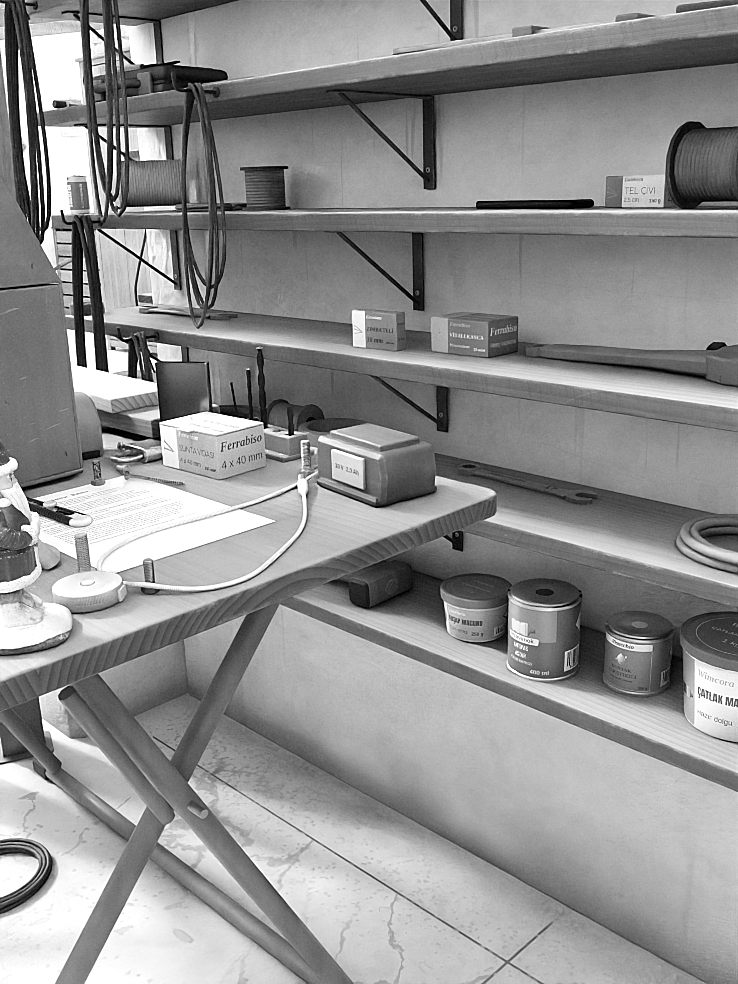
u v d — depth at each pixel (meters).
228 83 1.223
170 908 1.438
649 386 0.955
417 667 1.534
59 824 1.641
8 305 0.938
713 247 1.047
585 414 1.210
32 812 1.675
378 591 1.352
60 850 1.575
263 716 1.879
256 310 1.611
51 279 0.965
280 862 1.535
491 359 1.125
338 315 1.477
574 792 1.363
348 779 1.730
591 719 1.067
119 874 0.973
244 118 1.524
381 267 1.393
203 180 1.636
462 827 1.546
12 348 0.949
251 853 1.557
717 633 1.028
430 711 1.536
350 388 1.496
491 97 1.198
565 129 1.138
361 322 1.222
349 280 1.444
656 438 1.147
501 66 0.964
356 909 1.429
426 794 1.589
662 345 1.115
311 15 1.375
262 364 1.092
